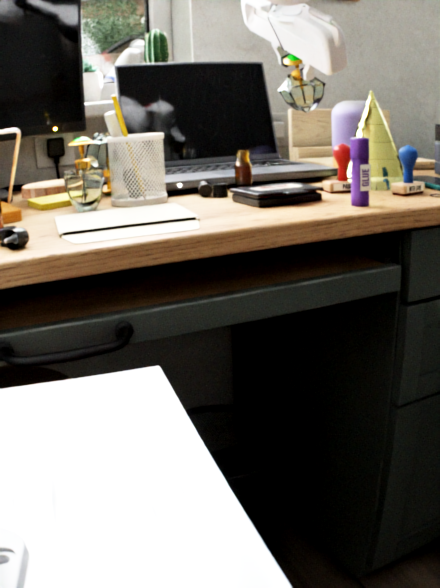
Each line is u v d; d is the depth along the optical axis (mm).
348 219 665
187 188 865
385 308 805
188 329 629
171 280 726
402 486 871
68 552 281
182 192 895
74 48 954
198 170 985
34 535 294
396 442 830
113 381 490
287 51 844
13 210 728
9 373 955
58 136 1131
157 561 276
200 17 1184
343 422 956
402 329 779
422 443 870
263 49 1261
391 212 688
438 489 933
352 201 721
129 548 287
